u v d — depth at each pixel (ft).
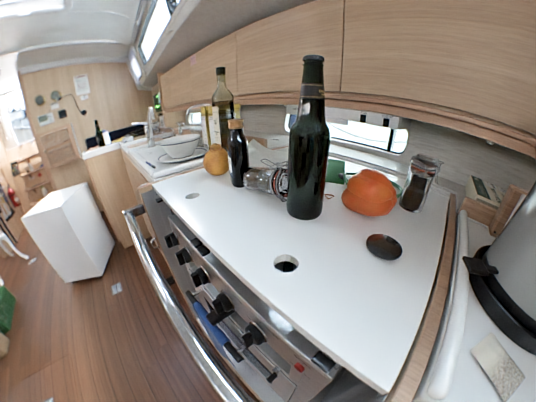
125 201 4.724
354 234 0.903
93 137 5.729
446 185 1.481
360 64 1.363
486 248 0.669
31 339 2.360
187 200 1.212
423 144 1.749
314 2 1.278
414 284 0.634
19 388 1.475
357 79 1.454
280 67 1.946
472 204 0.971
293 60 1.791
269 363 1.126
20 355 1.980
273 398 1.750
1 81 2.567
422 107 1.164
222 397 0.480
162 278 0.883
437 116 1.139
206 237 0.892
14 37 1.385
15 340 2.177
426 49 0.938
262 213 1.066
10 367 1.681
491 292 0.464
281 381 1.152
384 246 0.762
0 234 3.450
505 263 0.445
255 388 1.845
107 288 3.920
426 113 1.192
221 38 2.555
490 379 0.294
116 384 2.235
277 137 2.982
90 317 3.199
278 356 1.107
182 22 2.046
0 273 3.607
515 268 0.398
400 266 0.716
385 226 0.956
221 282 1.071
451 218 1.025
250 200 1.194
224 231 0.931
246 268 0.735
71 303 3.386
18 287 3.368
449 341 0.388
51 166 4.761
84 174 6.133
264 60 2.043
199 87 3.306
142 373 2.496
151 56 3.618
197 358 0.579
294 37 1.633
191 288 2.294
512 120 0.722
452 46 0.795
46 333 2.601
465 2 0.546
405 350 0.439
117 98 5.843
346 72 1.489
